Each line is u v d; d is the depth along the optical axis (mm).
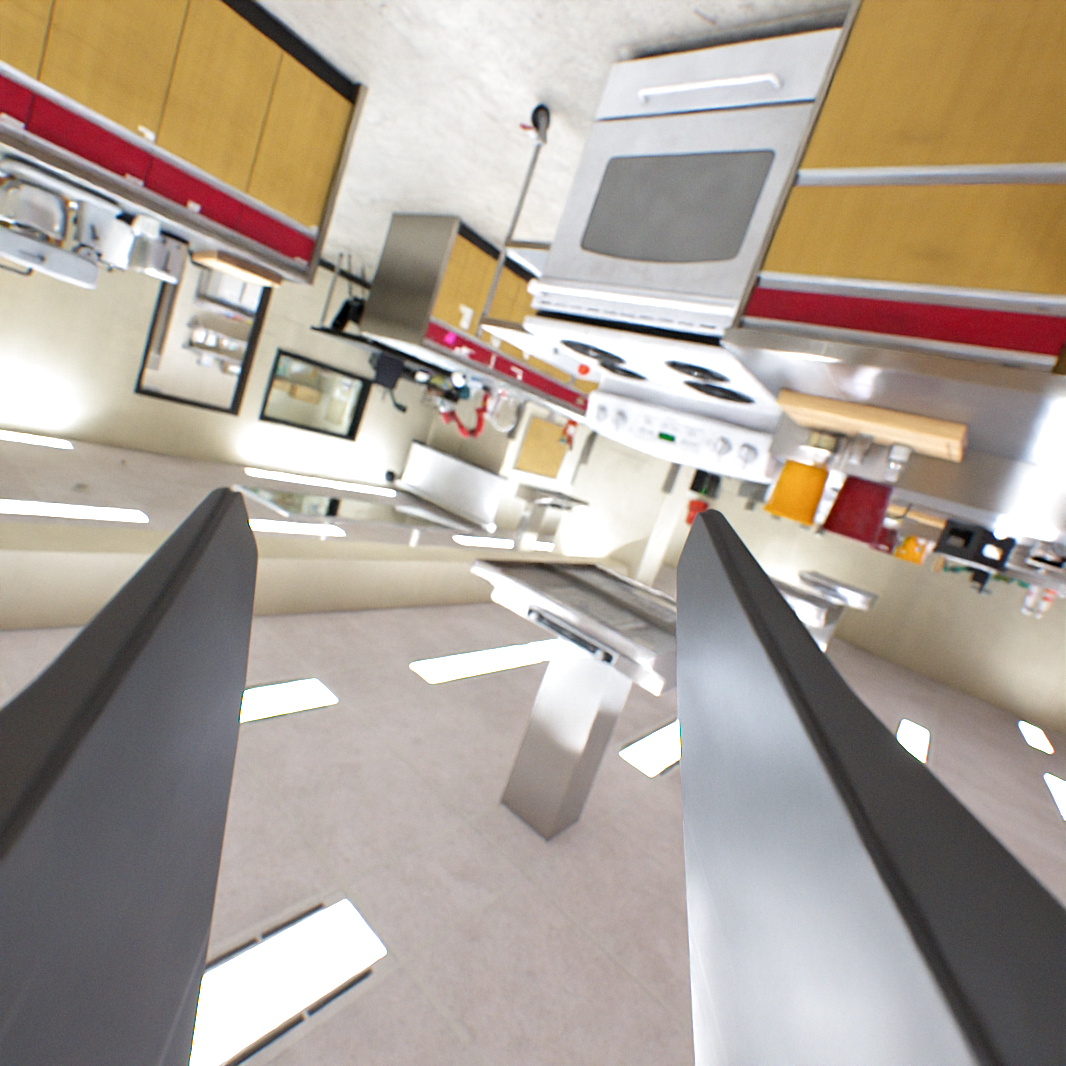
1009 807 4249
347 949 1567
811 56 1444
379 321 4211
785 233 1265
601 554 7148
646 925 1989
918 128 1133
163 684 55
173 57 2038
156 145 2085
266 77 2267
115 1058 52
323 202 2589
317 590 3570
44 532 2625
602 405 2292
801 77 1454
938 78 1121
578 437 9459
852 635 8907
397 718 2743
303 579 3466
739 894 62
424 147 2975
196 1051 1238
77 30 1841
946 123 1105
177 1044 64
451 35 2014
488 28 1915
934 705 6690
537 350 2567
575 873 2122
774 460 1947
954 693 7775
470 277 4097
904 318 1114
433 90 2405
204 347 9490
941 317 1079
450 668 3477
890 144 1159
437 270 3888
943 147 1104
